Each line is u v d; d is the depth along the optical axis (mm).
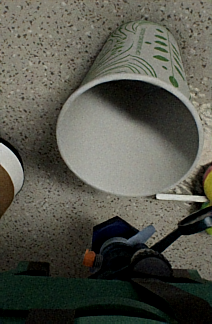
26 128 425
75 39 375
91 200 461
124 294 193
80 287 198
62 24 370
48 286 198
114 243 285
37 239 498
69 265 513
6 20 373
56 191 460
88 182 307
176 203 452
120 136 347
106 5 358
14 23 374
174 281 244
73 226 482
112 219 339
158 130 346
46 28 373
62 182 453
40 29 374
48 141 430
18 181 426
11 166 417
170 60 308
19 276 207
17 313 175
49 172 449
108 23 365
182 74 310
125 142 344
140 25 349
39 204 471
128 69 276
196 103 393
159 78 273
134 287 201
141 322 107
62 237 492
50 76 395
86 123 331
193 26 359
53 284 200
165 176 310
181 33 363
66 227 484
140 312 147
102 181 313
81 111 327
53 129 423
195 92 388
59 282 202
